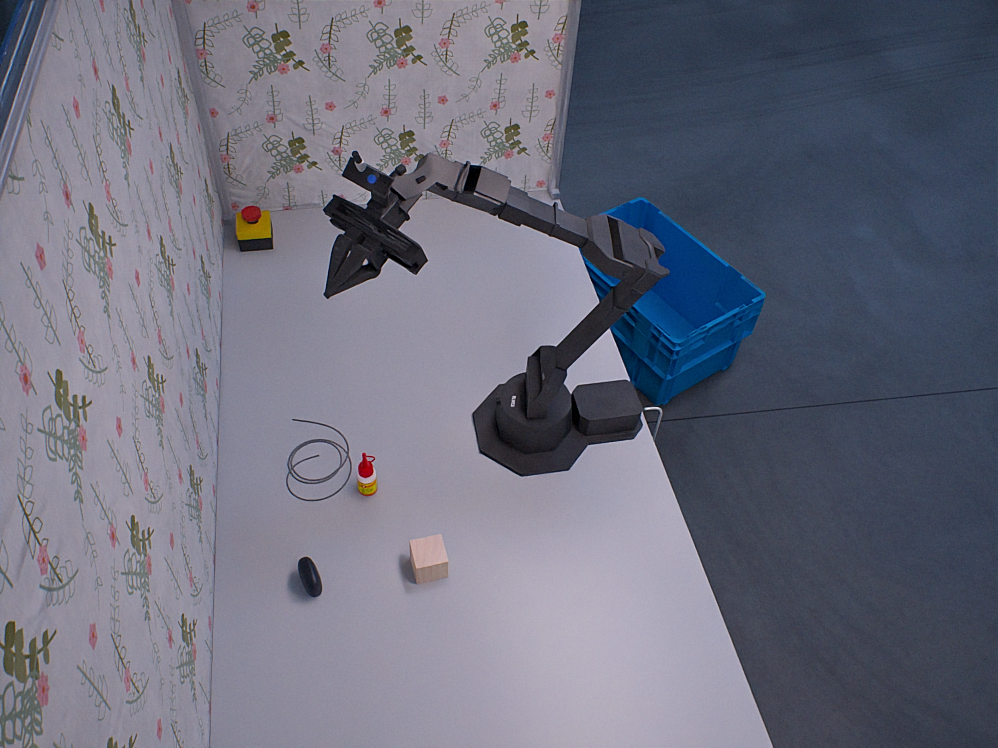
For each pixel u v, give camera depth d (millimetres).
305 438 1477
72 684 673
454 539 1361
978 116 3870
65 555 689
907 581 2250
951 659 2111
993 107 3932
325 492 1406
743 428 2566
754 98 3861
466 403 1551
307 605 1272
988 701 2045
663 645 1263
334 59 1655
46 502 661
